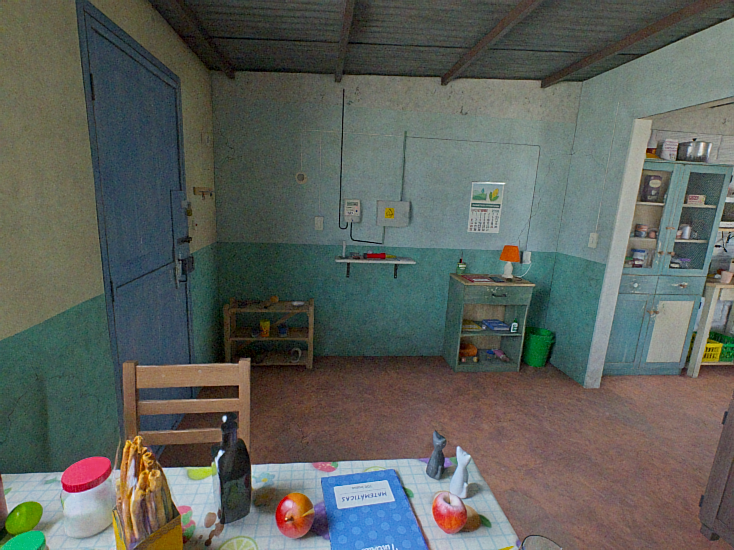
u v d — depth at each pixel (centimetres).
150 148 182.8
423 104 300.0
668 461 217.4
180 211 222.5
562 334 329.9
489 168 317.3
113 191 151.9
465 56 248.4
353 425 237.5
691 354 328.2
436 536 76.1
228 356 299.8
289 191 303.1
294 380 290.9
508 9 192.0
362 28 213.5
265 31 215.8
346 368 315.1
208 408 123.9
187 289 237.9
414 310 337.5
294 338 302.8
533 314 351.5
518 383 303.1
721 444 159.4
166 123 201.2
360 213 313.4
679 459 219.7
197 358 261.4
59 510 78.1
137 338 173.7
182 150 224.0
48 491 82.7
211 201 287.6
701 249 314.9
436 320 342.0
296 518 72.3
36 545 61.5
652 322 315.2
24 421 106.8
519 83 304.8
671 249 302.4
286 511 73.2
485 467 205.5
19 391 104.7
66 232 122.7
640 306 311.4
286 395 268.8
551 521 172.4
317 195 306.4
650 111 246.4
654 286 308.0
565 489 192.2
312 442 219.4
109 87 146.3
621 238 275.4
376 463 96.2
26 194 105.5
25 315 106.3
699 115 327.7
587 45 237.6
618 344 316.9
